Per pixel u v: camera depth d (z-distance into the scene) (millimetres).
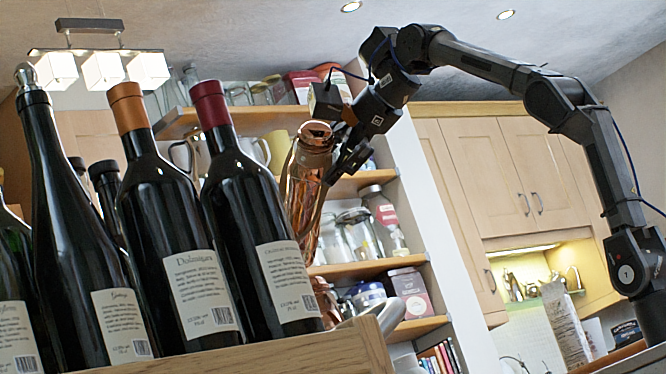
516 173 6143
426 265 5199
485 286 5693
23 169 4583
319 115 2155
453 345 5056
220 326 1167
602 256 6317
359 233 5318
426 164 5400
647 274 1819
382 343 1246
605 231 6395
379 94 2168
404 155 5339
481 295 5654
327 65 5332
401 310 1287
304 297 1239
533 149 6312
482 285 5686
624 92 6702
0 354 1023
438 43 2087
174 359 1095
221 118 1298
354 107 2186
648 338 1829
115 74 3209
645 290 1835
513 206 6043
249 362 1142
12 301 1047
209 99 1302
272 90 5279
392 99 2164
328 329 2053
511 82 1986
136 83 1250
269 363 1155
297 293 1235
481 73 2030
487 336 5210
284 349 1172
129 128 1232
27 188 4570
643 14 6039
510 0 5358
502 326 6169
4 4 4012
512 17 5548
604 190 1878
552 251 6531
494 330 6124
